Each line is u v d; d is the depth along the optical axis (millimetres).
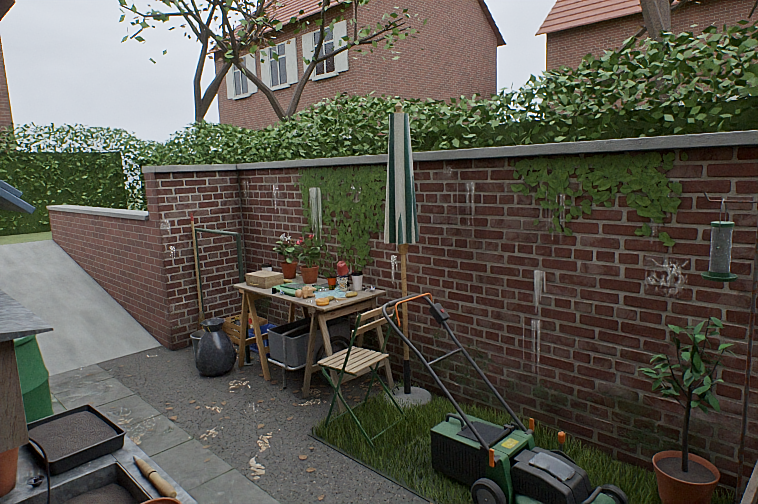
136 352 4842
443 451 2641
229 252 5189
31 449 1539
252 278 4069
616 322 2698
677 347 2384
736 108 3139
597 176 2657
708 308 2388
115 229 5507
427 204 3499
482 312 3296
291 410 3549
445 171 3353
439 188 3405
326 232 4313
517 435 2571
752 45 2908
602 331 2758
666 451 2473
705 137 2271
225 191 5102
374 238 3910
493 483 2362
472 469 2520
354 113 5706
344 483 2701
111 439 1488
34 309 5414
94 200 9050
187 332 4935
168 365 4487
